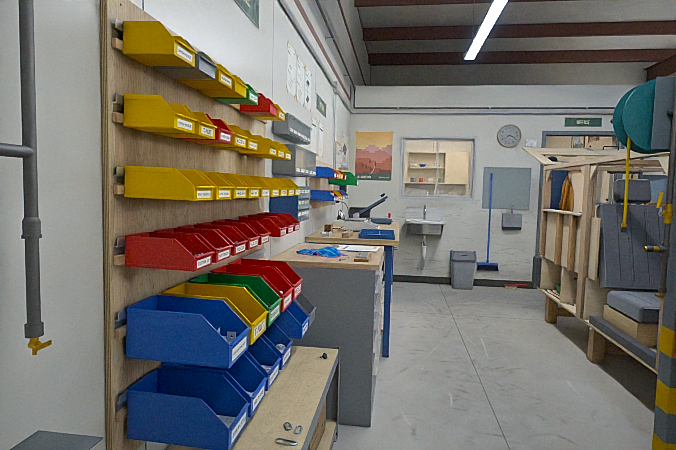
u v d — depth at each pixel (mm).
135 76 1124
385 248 3303
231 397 1222
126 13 1079
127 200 1108
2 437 797
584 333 4057
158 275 1265
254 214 2042
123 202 1092
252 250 2084
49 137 880
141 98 1050
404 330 4016
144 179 1064
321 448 2013
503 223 5814
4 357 795
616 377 3096
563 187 7578
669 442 1859
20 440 836
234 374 1393
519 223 5787
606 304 3350
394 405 2616
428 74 9453
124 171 1072
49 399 903
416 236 6048
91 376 1028
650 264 3195
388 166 6034
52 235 897
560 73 9098
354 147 6080
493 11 3513
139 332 1096
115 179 1055
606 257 3242
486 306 4928
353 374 2359
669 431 1856
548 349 3618
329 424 2219
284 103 2642
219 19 1671
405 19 6995
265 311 1361
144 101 1051
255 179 1669
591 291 3358
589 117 5651
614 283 3201
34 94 754
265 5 2217
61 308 928
